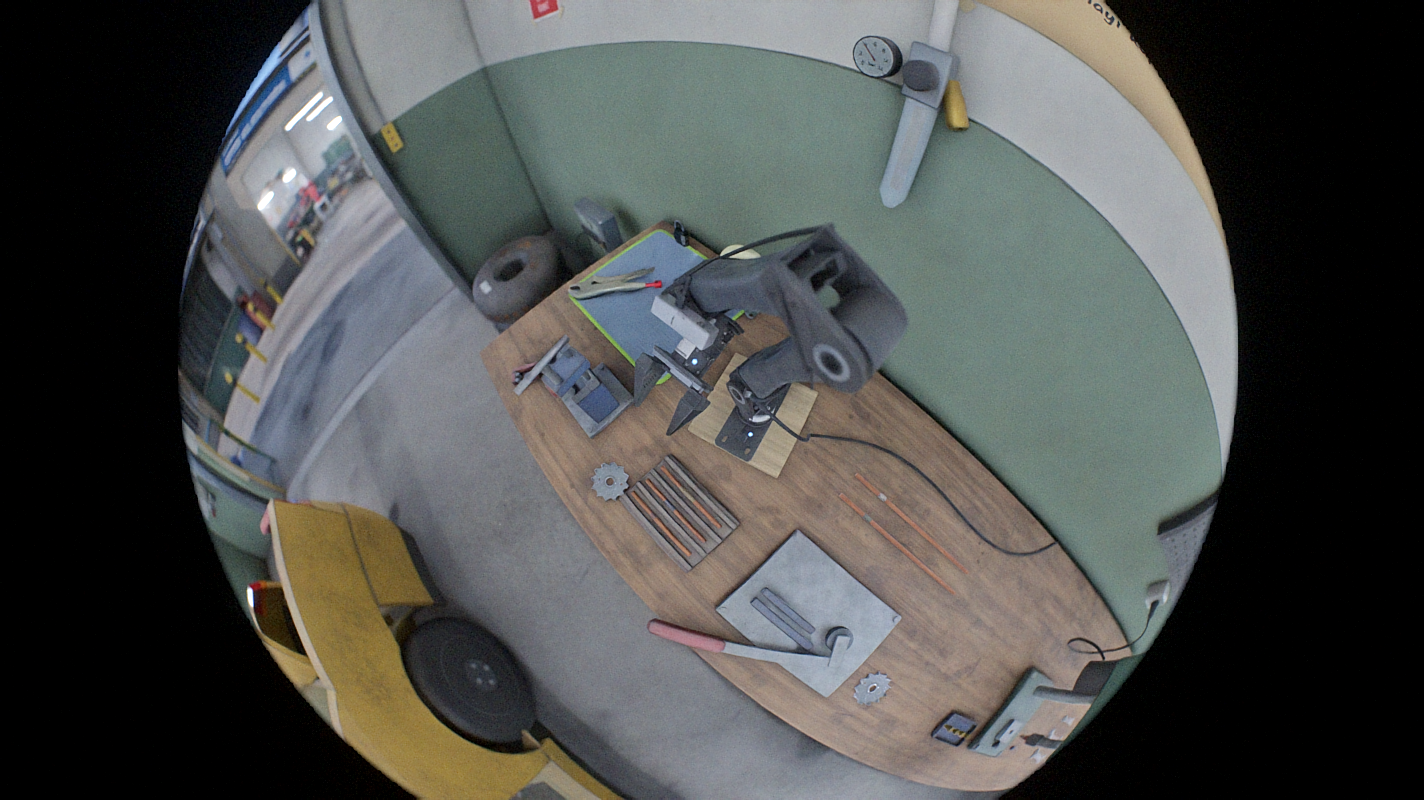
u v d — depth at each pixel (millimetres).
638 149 796
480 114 1348
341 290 2448
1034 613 322
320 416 1571
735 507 539
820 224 548
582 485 566
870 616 407
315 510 516
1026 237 268
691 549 495
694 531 504
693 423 606
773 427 594
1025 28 99
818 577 456
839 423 604
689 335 400
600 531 523
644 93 609
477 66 1106
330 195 5721
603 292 780
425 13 606
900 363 609
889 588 437
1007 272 319
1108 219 153
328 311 2286
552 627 1041
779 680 370
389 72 719
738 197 661
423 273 2286
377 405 1622
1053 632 270
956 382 509
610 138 853
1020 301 322
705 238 872
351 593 445
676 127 631
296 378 1813
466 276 2010
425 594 791
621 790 534
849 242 525
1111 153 107
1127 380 197
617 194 1089
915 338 537
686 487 550
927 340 516
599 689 891
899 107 296
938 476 529
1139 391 178
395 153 1085
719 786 576
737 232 750
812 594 441
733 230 756
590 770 602
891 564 459
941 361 514
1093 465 286
